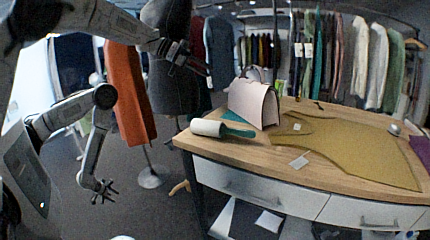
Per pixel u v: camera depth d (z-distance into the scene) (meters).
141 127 1.179
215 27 1.183
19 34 0.064
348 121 0.552
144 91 1.126
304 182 0.329
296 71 0.994
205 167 0.530
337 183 0.283
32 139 0.280
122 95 1.024
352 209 0.294
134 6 3.267
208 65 0.510
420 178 0.170
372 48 0.665
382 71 0.592
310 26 0.775
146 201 1.263
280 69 2.894
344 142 0.416
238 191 0.496
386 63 0.524
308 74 0.957
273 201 0.434
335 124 0.534
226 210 0.958
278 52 2.454
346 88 0.971
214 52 1.222
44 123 0.334
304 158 0.375
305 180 0.325
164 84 0.802
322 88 2.286
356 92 0.790
